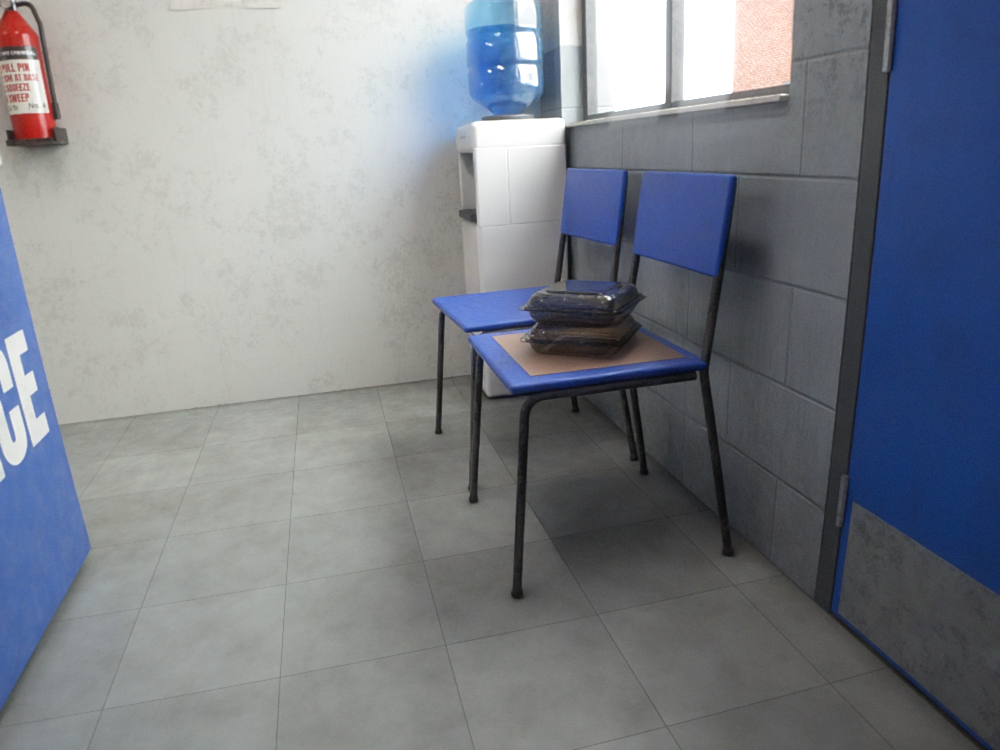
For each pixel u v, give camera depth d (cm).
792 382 137.9
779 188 134.3
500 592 147.7
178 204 247.9
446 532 172.4
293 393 277.8
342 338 276.3
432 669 126.3
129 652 133.7
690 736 108.6
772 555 151.8
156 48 232.0
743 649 126.9
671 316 185.1
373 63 250.1
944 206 98.0
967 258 95.4
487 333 183.2
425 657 129.5
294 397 276.3
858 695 114.4
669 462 197.0
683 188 150.5
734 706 114.0
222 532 177.1
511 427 235.5
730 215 135.3
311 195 258.1
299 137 251.3
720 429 167.4
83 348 253.8
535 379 136.6
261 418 255.4
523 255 247.7
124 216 244.6
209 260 255.9
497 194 239.3
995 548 96.2
